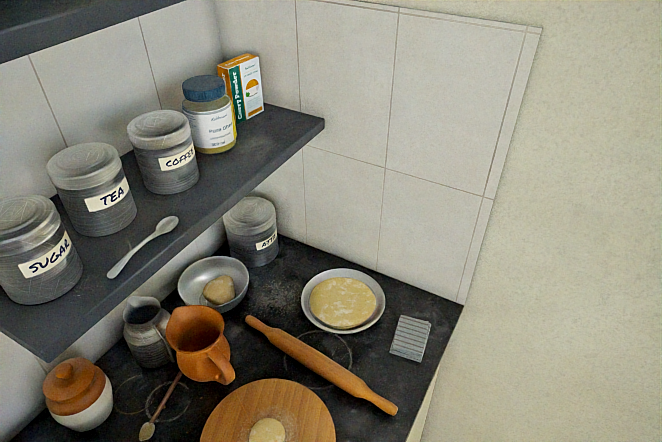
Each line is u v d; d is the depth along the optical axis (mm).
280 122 931
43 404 861
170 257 660
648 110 660
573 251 846
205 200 733
